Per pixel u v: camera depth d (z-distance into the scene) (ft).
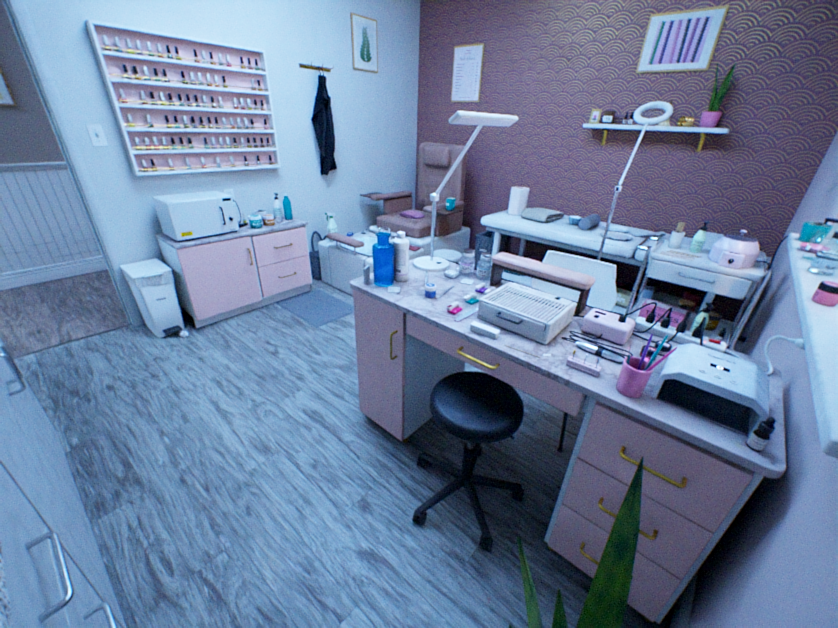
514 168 11.167
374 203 12.685
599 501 3.411
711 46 7.519
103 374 6.863
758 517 2.868
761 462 2.485
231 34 7.973
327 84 9.990
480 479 4.754
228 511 4.594
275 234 8.976
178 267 7.789
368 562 4.129
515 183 11.306
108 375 6.843
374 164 12.122
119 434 5.612
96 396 6.332
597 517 3.561
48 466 3.426
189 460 5.244
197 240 7.778
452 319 4.128
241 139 8.691
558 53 9.390
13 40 8.603
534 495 4.966
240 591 3.829
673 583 3.252
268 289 9.327
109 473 5.005
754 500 3.097
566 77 9.452
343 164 11.217
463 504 4.806
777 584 2.184
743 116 7.588
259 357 7.544
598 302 5.871
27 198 9.600
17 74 8.811
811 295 2.861
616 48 8.583
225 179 8.842
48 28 6.050
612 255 8.189
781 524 2.454
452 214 10.989
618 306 8.767
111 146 7.108
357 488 4.953
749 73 7.332
